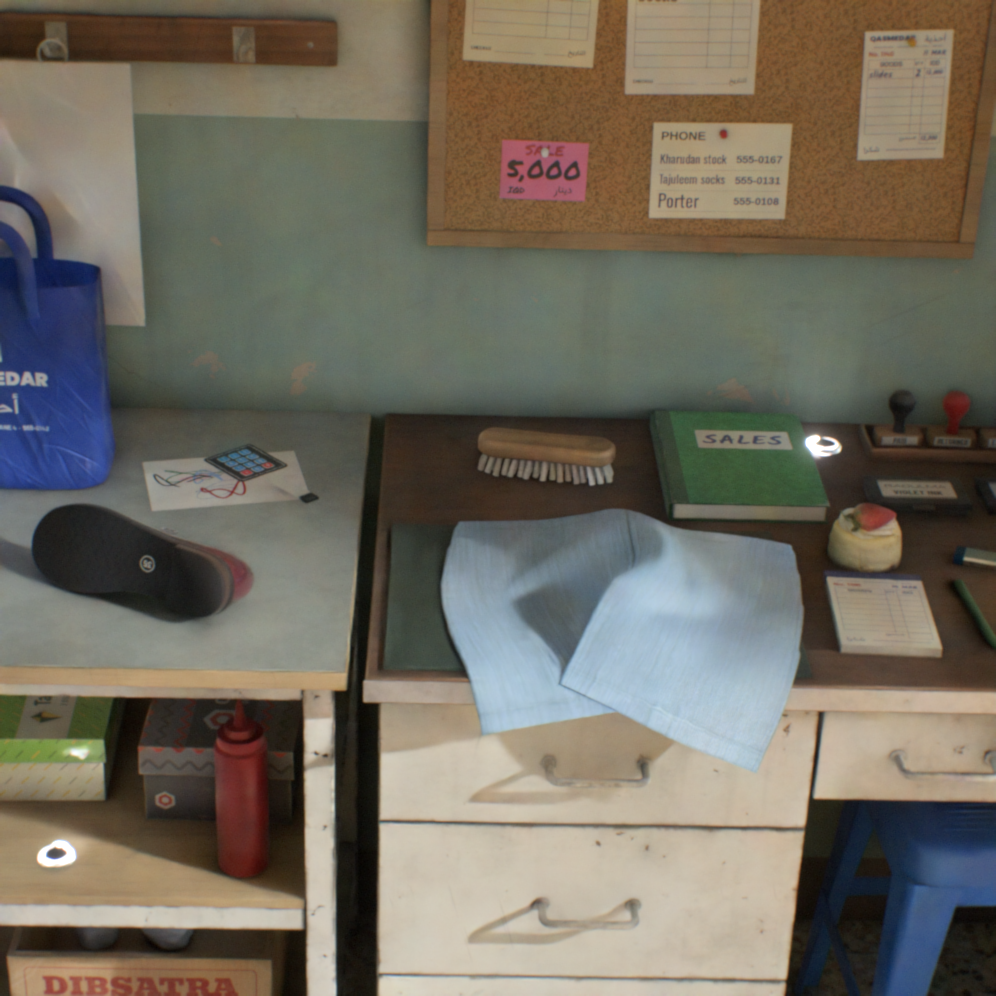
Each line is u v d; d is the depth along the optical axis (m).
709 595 2.083
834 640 2.052
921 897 2.310
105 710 2.282
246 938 2.533
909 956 2.341
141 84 2.323
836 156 2.356
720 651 2.010
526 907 2.117
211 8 2.284
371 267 2.427
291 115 2.341
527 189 2.367
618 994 2.171
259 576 2.133
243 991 2.305
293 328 2.462
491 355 2.481
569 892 2.109
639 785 2.002
